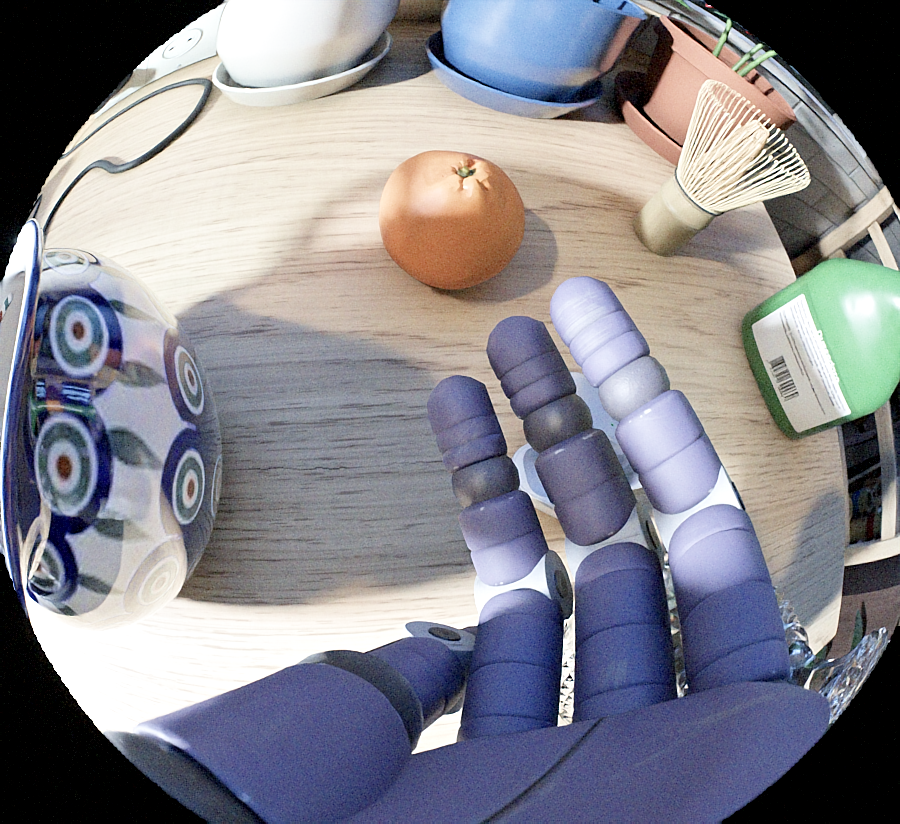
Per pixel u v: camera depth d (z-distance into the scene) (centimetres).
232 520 15.6
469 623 16.7
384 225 16.7
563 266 21.3
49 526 5.2
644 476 8.7
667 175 25.4
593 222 22.5
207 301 17.2
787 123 17.2
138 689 12.3
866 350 14.3
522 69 19.4
